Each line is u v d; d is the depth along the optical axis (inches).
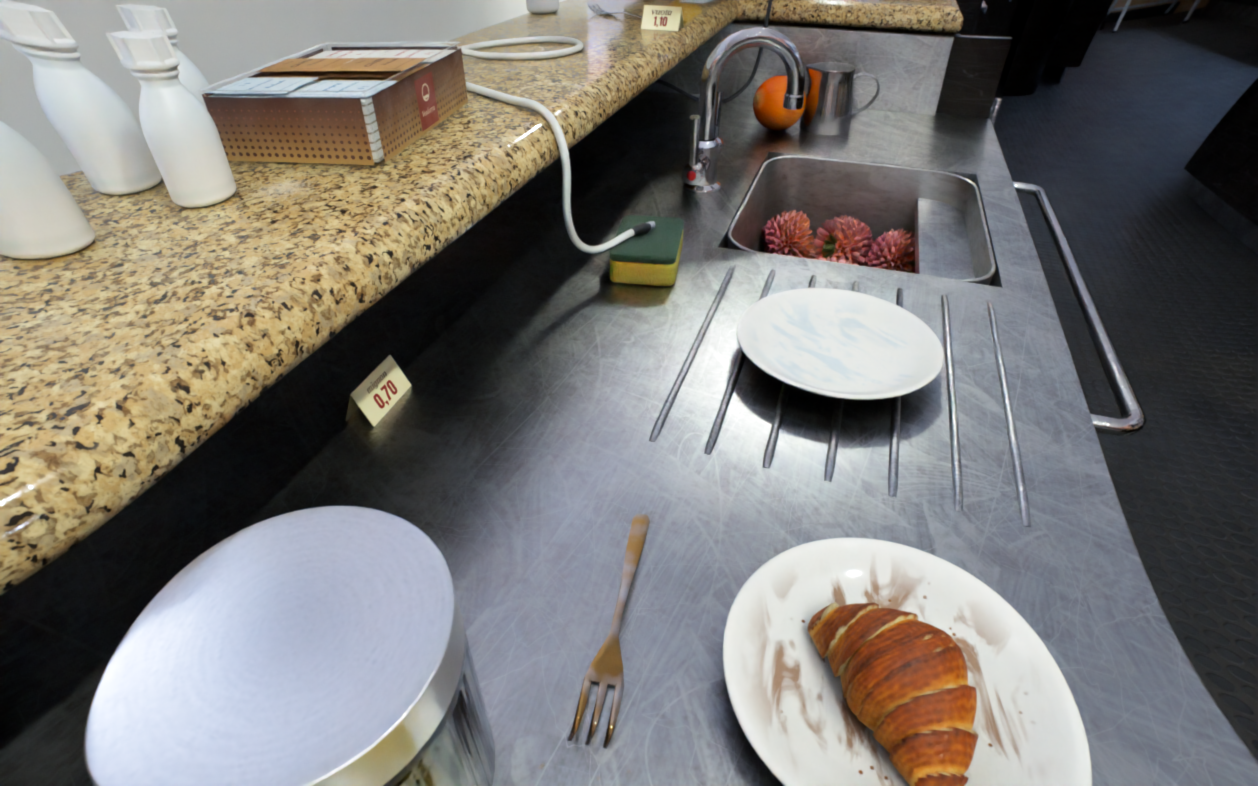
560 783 11.40
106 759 7.37
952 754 10.58
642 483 17.11
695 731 12.10
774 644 13.14
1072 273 27.33
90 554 15.47
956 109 43.37
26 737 12.40
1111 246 98.36
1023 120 151.17
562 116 22.49
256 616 8.71
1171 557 53.17
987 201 31.74
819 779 10.96
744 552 15.33
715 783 11.37
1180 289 87.56
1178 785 11.53
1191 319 81.58
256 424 19.22
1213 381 71.55
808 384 19.48
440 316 23.89
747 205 32.49
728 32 44.89
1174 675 12.89
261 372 11.91
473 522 16.16
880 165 35.97
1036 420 18.86
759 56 42.69
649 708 12.46
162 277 13.15
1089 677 12.76
